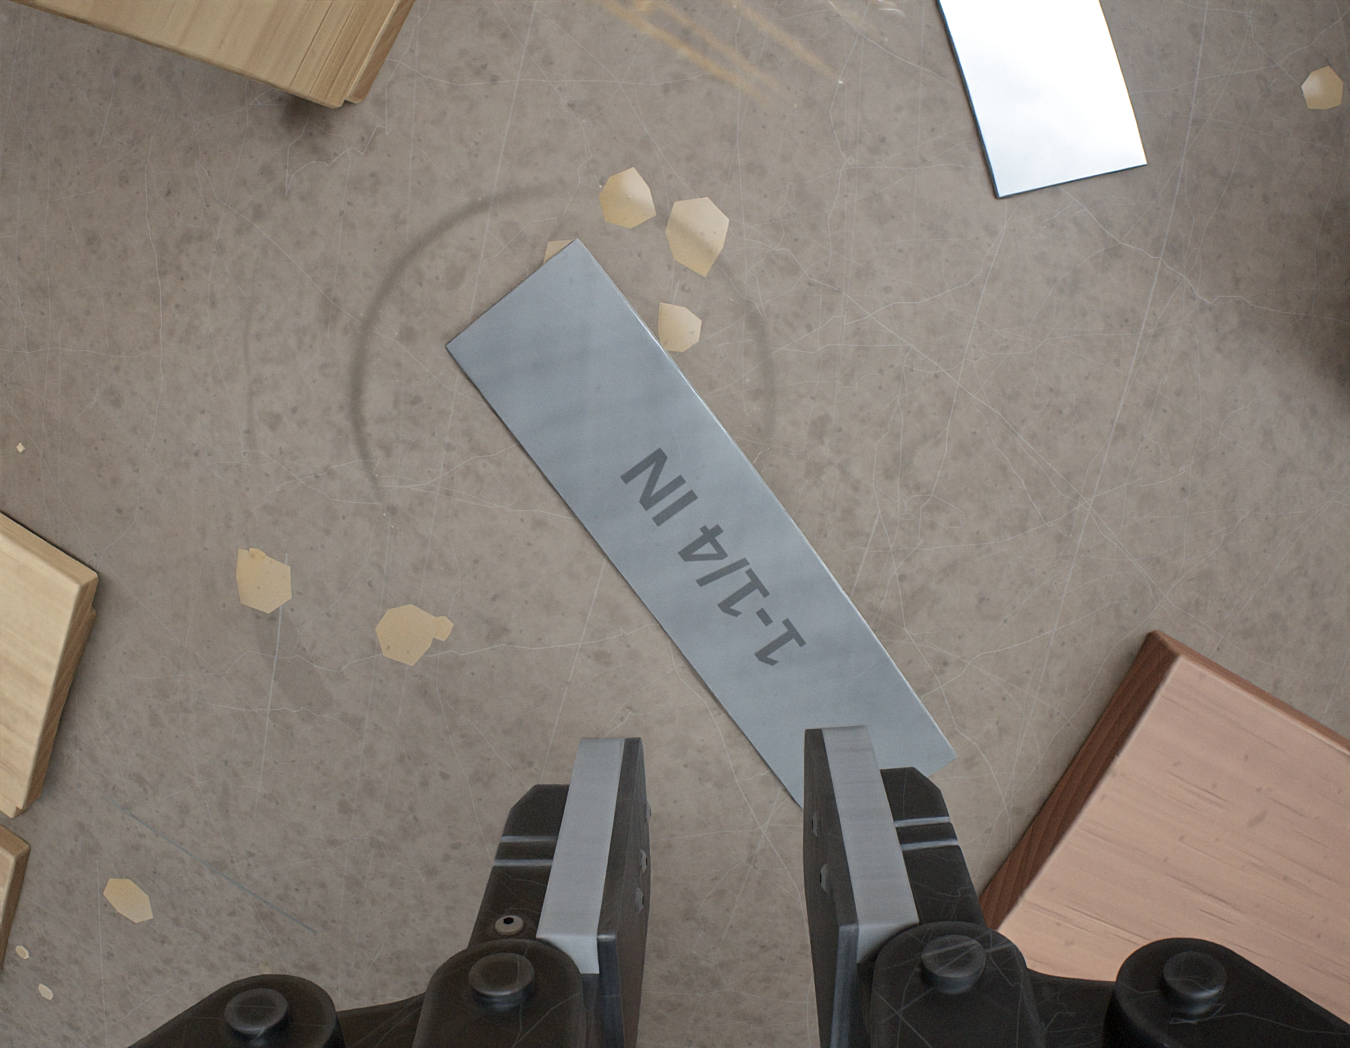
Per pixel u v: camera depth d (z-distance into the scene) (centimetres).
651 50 18.0
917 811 9.7
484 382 19.5
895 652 19.4
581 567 20.2
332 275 19.9
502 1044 6.8
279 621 21.7
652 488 19.3
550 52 18.3
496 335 19.3
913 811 9.7
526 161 18.8
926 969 6.7
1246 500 17.4
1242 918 17.4
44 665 21.1
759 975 21.4
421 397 20.1
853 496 18.9
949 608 19.0
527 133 18.7
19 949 25.6
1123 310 17.2
